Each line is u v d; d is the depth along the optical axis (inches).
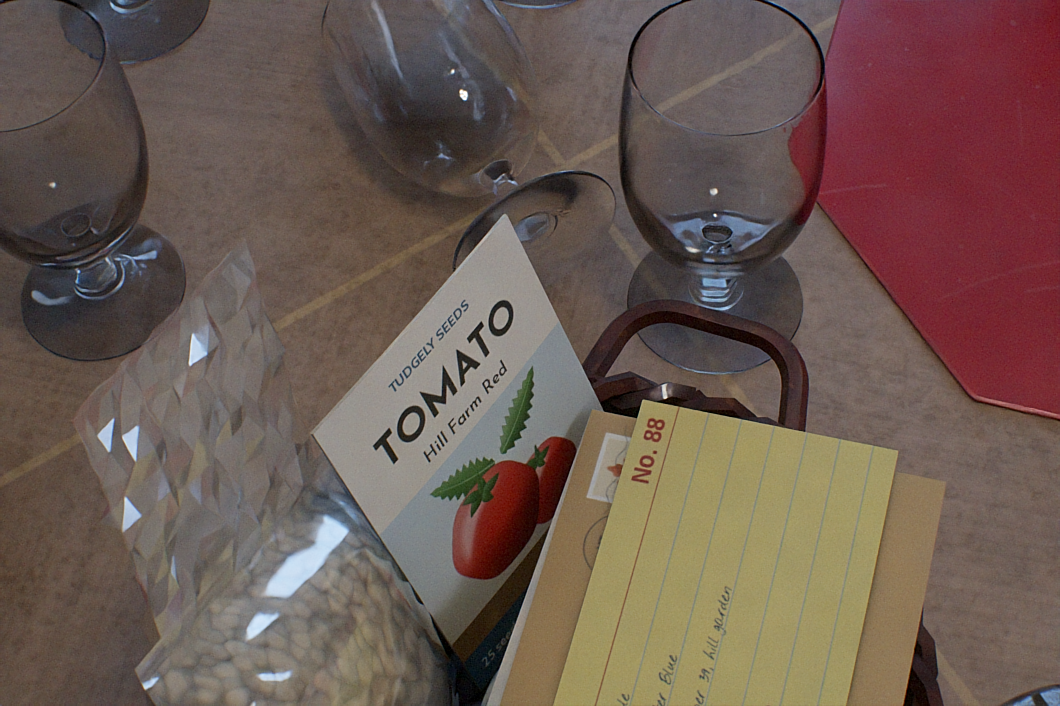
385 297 26.32
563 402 21.24
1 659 23.25
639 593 20.01
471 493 20.37
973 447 24.57
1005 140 27.47
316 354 25.81
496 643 21.31
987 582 23.41
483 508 20.57
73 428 25.24
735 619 19.76
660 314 22.52
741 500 20.60
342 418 18.69
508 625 21.39
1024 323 25.56
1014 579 23.42
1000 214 26.67
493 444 20.46
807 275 26.29
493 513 20.72
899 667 19.40
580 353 25.66
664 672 19.47
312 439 25.01
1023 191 26.90
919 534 20.30
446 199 27.30
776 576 20.03
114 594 23.75
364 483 19.13
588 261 26.56
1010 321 25.59
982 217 26.65
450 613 20.60
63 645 23.35
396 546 19.71
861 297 26.03
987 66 28.33
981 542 23.75
